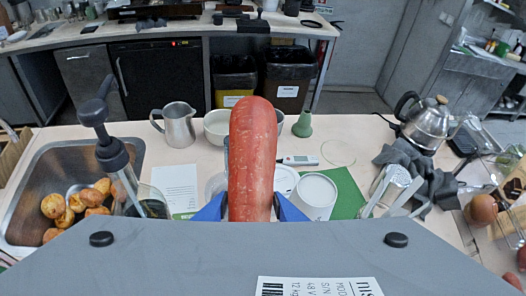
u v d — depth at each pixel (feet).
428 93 7.234
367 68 8.928
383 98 9.151
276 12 5.704
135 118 5.903
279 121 2.163
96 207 1.884
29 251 1.207
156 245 0.176
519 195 1.598
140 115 5.869
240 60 6.393
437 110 1.964
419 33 6.855
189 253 0.169
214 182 1.797
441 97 1.969
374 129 2.431
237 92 6.005
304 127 2.174
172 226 0.212
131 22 4.637
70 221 1.824
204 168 1.877
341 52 8.291
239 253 0.173
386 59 8.706
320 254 0.171
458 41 6.796
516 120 9.950
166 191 1.693
